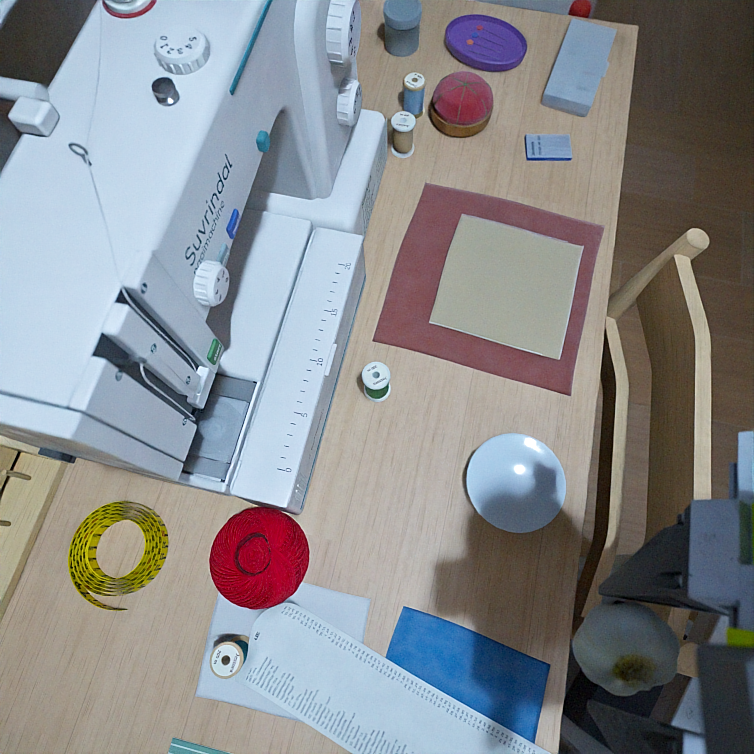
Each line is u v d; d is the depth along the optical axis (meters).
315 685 0.464
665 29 1.721
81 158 0.279
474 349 0.563
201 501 0.517
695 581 0.230
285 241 0.511
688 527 0.244
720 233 1.474
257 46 0.327
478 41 0.694
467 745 0.449
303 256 0.516
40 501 0.505
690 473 0.471
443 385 0.552
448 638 0.475
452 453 0.529
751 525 0.231
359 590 0.490
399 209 0.622
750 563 0.225
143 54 0.302
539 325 0.570
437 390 0.551
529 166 0.640
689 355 0.511
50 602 0.489
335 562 0.498
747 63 1.671
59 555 0.502
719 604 0.227
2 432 0.290
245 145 0.340
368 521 0.509
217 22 0.309
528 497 0.511
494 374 0.554
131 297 0.266
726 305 1.404
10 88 0.279
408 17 0.649
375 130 0.555
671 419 0.524
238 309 0.489
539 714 0.456
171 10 0.313
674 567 0.244
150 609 0.486
